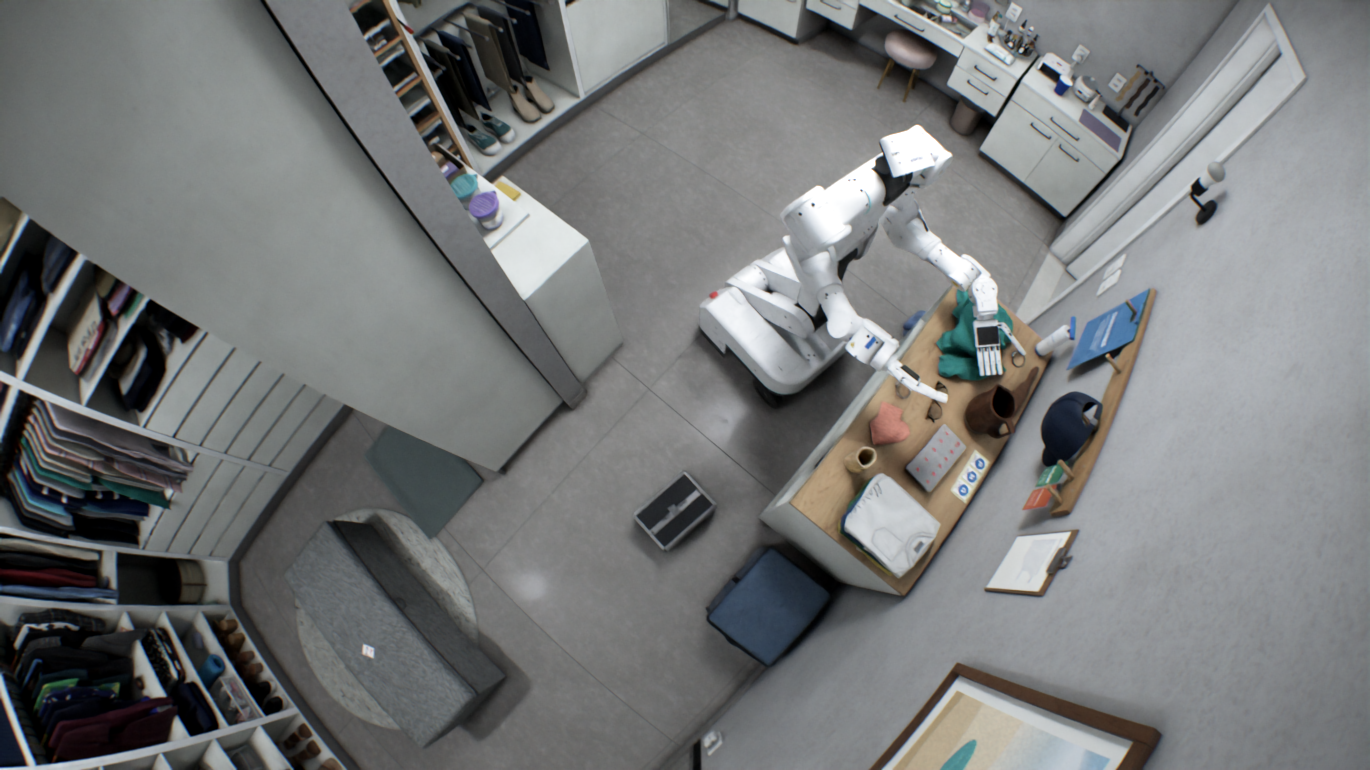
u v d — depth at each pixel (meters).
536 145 2.982
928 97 3.189
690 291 2.675
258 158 0.588
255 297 0.748
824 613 2.023
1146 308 1.087
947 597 1.194
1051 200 2.790
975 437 1.560
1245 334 0.623
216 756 1.208
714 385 2.529
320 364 1.010
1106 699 0.488
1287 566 0.323
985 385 1.613
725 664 2.150
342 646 1.711
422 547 2.265
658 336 2.600
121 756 0.718
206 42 0.380
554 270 1.664
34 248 0.712
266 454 2.031
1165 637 0.464
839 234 1.157
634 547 2.303
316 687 2.014
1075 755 0.446
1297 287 0.499
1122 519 0.738
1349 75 0.340
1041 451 1.277
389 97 0.713
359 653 1.707
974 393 1.604
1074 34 2.109
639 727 2.054
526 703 2.071
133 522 1.432
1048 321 1.983
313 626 2.108
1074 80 2.350
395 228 0.966
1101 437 0.975
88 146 0.300
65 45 0.176
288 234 0.737
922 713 0.843
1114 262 1.541
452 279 1.240
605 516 2.343
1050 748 0.497
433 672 1.712
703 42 3.307
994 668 0.790
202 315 0.654
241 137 0.535
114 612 1.179
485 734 2.012
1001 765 0.554
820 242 1.182
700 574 2.271
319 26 0.507
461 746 1.984
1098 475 0.914
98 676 0.928
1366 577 0.193
